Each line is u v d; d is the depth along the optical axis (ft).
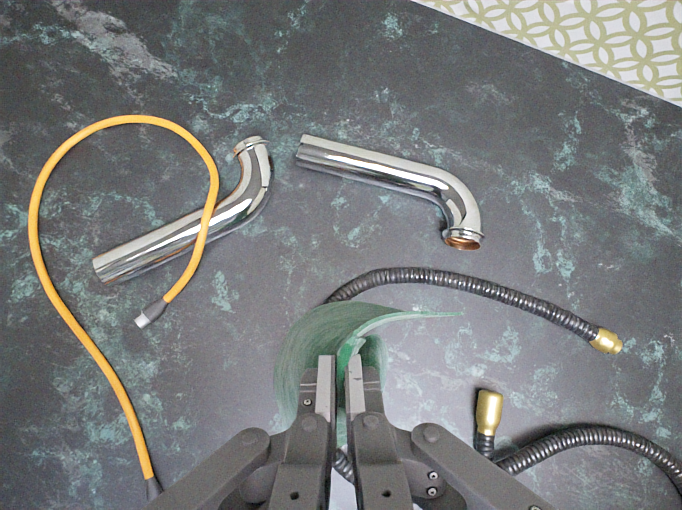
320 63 1.472
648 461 1.214
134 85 1.447
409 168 1.283
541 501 0.359
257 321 1.286
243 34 1.493
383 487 0.360
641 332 1.291
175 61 1.468
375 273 1.277
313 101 1.441
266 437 0.440
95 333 1.273
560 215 1.366
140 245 1.224
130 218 1.349
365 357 0.782
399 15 1.516
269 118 1.426
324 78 1.460
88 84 1.447
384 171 1.287
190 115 1.426
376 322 0.611
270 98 1.442
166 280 1.309
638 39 1.298
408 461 0.427
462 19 1.514
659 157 1.413
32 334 1.270
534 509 0.350
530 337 1.284
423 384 1.253
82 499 1.178
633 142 1.423
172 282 1.308
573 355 1.274
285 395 0.978
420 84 1.459
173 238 1.232
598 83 1.468
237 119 1.424
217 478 0.394
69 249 1.326
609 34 1.325
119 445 1.208
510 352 1.275
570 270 1.329
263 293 1.304
